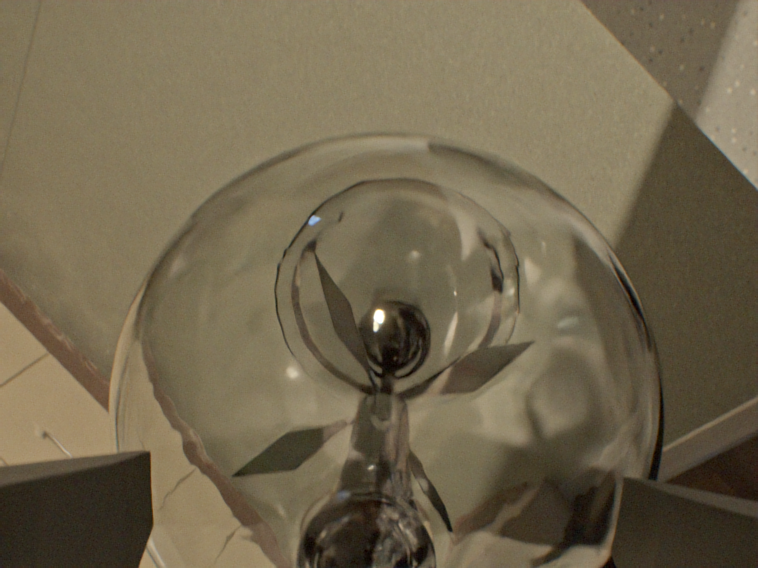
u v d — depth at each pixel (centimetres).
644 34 33.3
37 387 239.4
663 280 140.1
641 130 128.8
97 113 193.9
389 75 147.3
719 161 125.0
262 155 173.4
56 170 214.0
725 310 137.1
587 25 124.8
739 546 7.8
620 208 137.4
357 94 153.0
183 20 165.6
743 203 126.4
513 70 134.6
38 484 7.6
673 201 132.0
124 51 178.7
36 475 7.8
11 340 241.7
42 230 232.1
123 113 189.2
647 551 9.6
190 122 179.4
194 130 180.1
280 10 152.2
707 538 8.3
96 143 199.8
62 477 8.1
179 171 189.5
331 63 152.4
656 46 33.3
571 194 140.8
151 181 196.5
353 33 146.7
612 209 138.3
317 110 159.7
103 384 254.9
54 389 241.5
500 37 132.9
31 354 242.7
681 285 138.9
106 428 243.6
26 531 7.5
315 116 160.7
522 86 135.3
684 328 142.8
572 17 125.3
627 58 124.2
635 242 139.2
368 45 146.4
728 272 133.4
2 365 237.5
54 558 8.1
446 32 137.3
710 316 139.1
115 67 182.7
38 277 246.4
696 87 33.4
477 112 142.0
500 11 130.7
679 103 34.0
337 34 148.5
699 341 142.6
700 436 152.4
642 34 33.4
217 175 183.6
